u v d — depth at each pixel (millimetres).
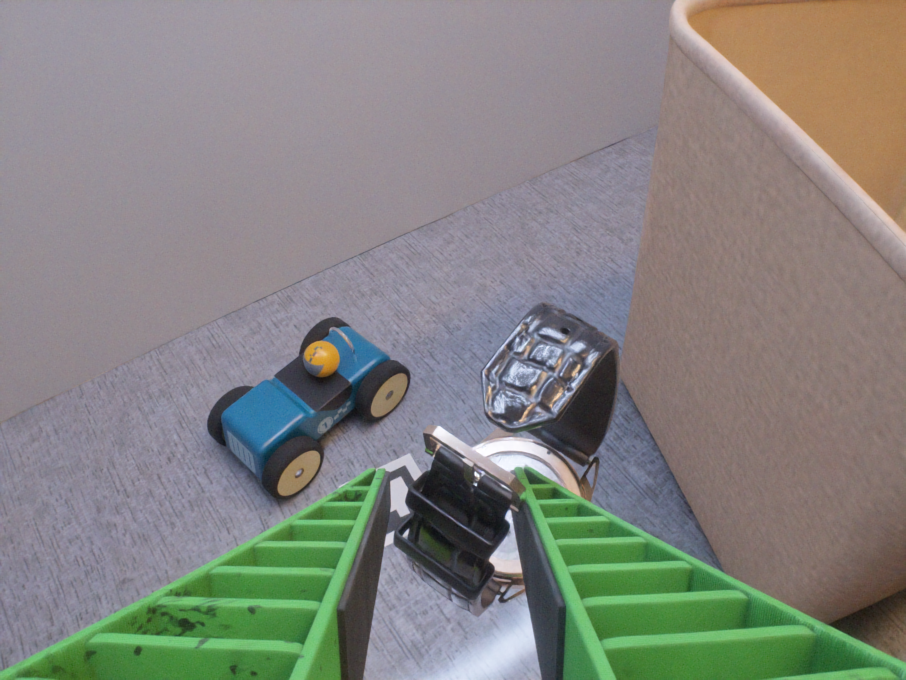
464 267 694
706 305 402
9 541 510
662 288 455
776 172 298
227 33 478
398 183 672
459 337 637
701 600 88
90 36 424
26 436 572
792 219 296
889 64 443
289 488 522
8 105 420
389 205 685
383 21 543
